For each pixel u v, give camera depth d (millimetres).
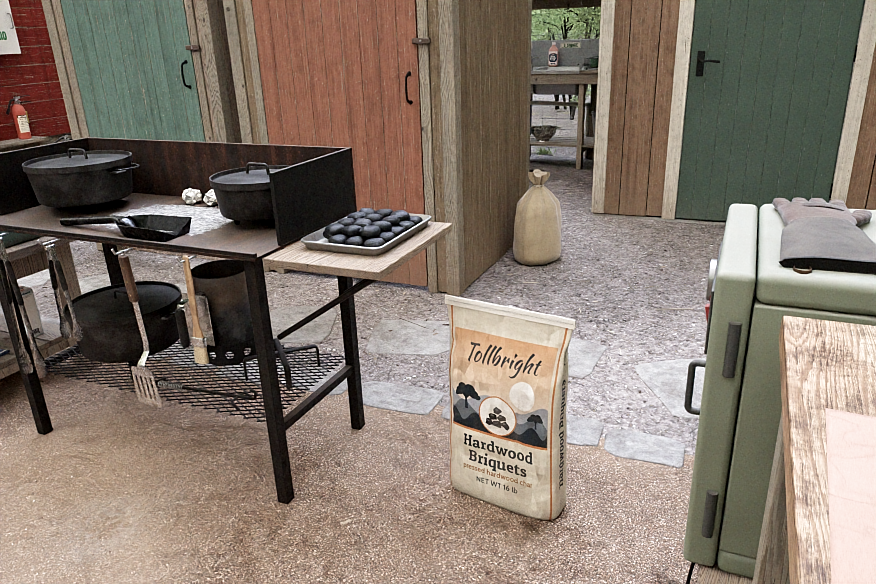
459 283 3446
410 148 3294
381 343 2973
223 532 1883
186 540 1859
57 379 2772
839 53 3964
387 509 1949
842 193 4187
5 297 2193
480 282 3650
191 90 3705
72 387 2703
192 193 2233
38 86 5520
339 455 2206
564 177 6052
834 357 795
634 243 4193
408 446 2240
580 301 3353
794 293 992
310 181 1858
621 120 4581
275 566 1756
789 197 4331
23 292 2705
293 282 3753
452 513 1924
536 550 1777
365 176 3450
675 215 4678
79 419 2473
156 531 1897
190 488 2072
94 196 2119
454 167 3236
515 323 1779
